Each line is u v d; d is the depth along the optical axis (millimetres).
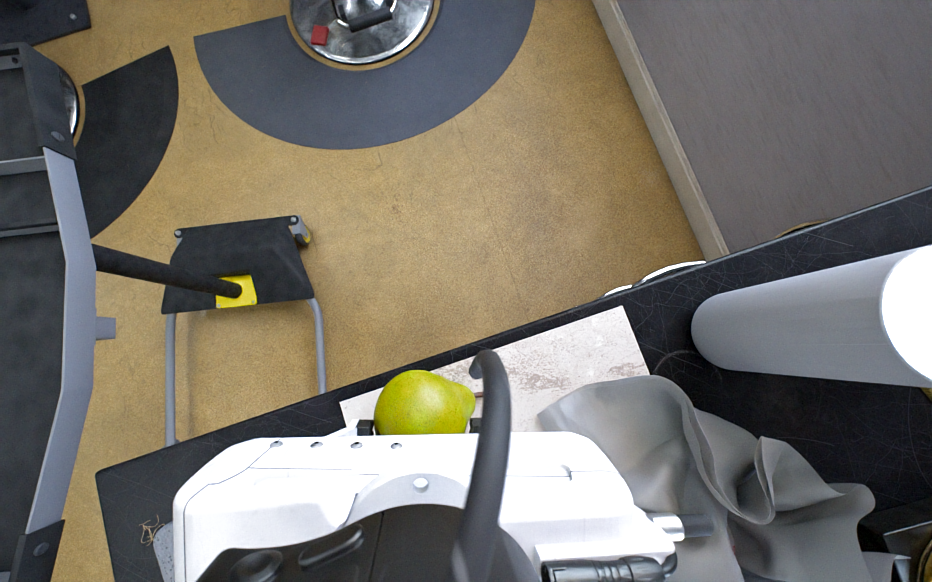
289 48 1273
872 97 620
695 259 1136
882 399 271
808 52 690
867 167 660
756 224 927
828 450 268
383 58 1254
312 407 289
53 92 473
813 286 181
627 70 1196
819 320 172
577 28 1247
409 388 225
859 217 287
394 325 1153
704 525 148
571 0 1260
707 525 148
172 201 1237
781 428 271
